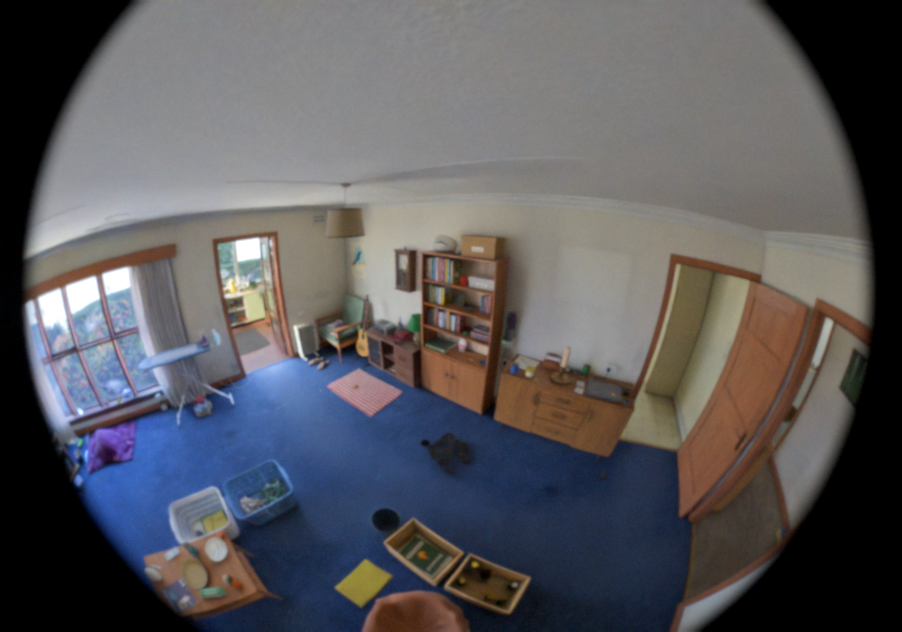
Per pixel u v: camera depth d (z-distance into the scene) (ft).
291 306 11.221
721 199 2.240
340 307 13.863
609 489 4.790
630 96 0.975
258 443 5.870
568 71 0.933
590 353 6.958
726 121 0.662
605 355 6.667
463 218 8.732
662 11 0.263
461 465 6.454
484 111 1.664
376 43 0.794
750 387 2.611
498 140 2.369
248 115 1.210
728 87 0.401
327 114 1.569
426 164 3.697
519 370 7.076
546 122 1.722
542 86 1.161
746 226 3.104
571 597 1.917
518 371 7.375
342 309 14.003
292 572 2.219
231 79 0.711
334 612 1.540
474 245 7.646
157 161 1.173
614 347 6.463
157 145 0.911
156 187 1.872
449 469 6.181
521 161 3.171
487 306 8.109
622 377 6.390
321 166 3.362
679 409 6.923
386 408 8.918
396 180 5.252
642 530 3.033
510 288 8.226
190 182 2.374
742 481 1.833
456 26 0.697
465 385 8.791
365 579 2.629
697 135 1.034
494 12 0.584
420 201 9.533
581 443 6.061
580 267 6.740
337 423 7.755
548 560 3.112
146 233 4.598
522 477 5.874
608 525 3.626
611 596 1.535
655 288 5.480
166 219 5.190
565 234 6.814
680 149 1.401
